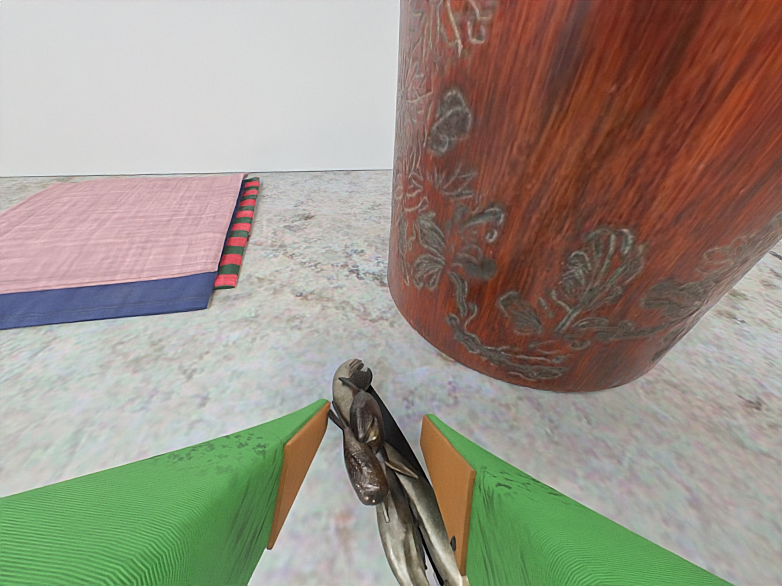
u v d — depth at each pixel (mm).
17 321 156
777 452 121
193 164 331
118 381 135
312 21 272
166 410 126
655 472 113
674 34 61
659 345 121
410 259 144
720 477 113
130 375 138
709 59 61
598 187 81
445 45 88
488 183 95
